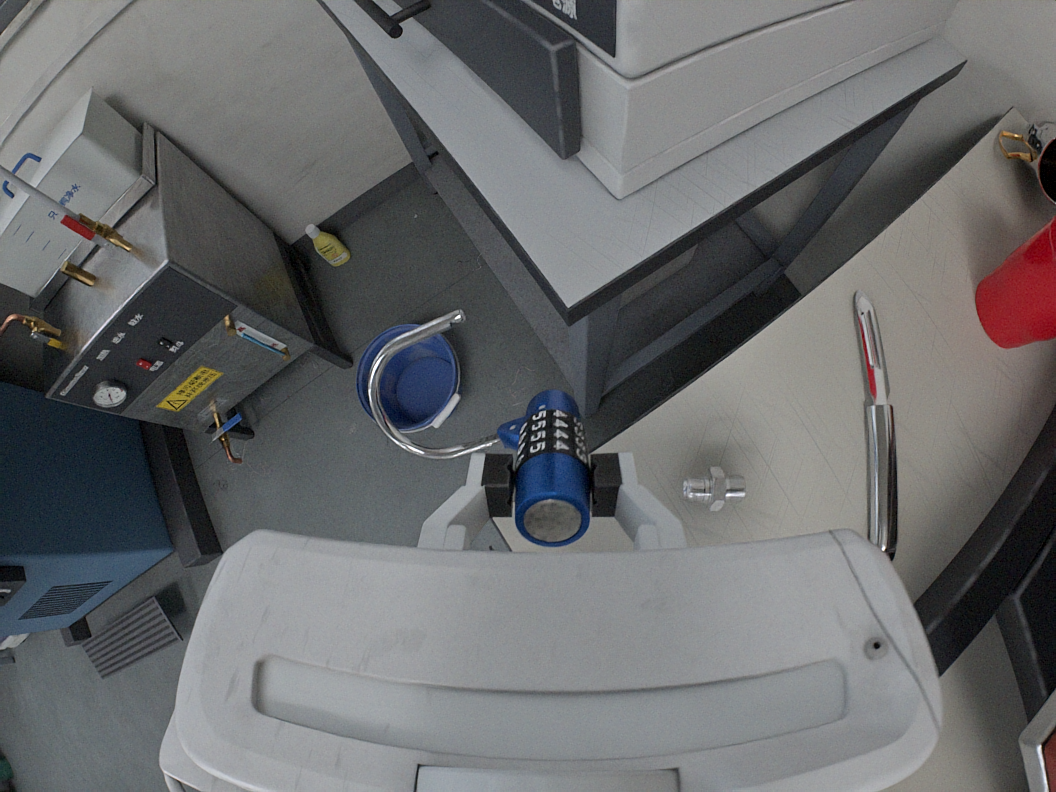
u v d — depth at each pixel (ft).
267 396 3.933
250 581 0.334
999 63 0.875
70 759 3.003
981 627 0.481
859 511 0.726
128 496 3.105
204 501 3.753
